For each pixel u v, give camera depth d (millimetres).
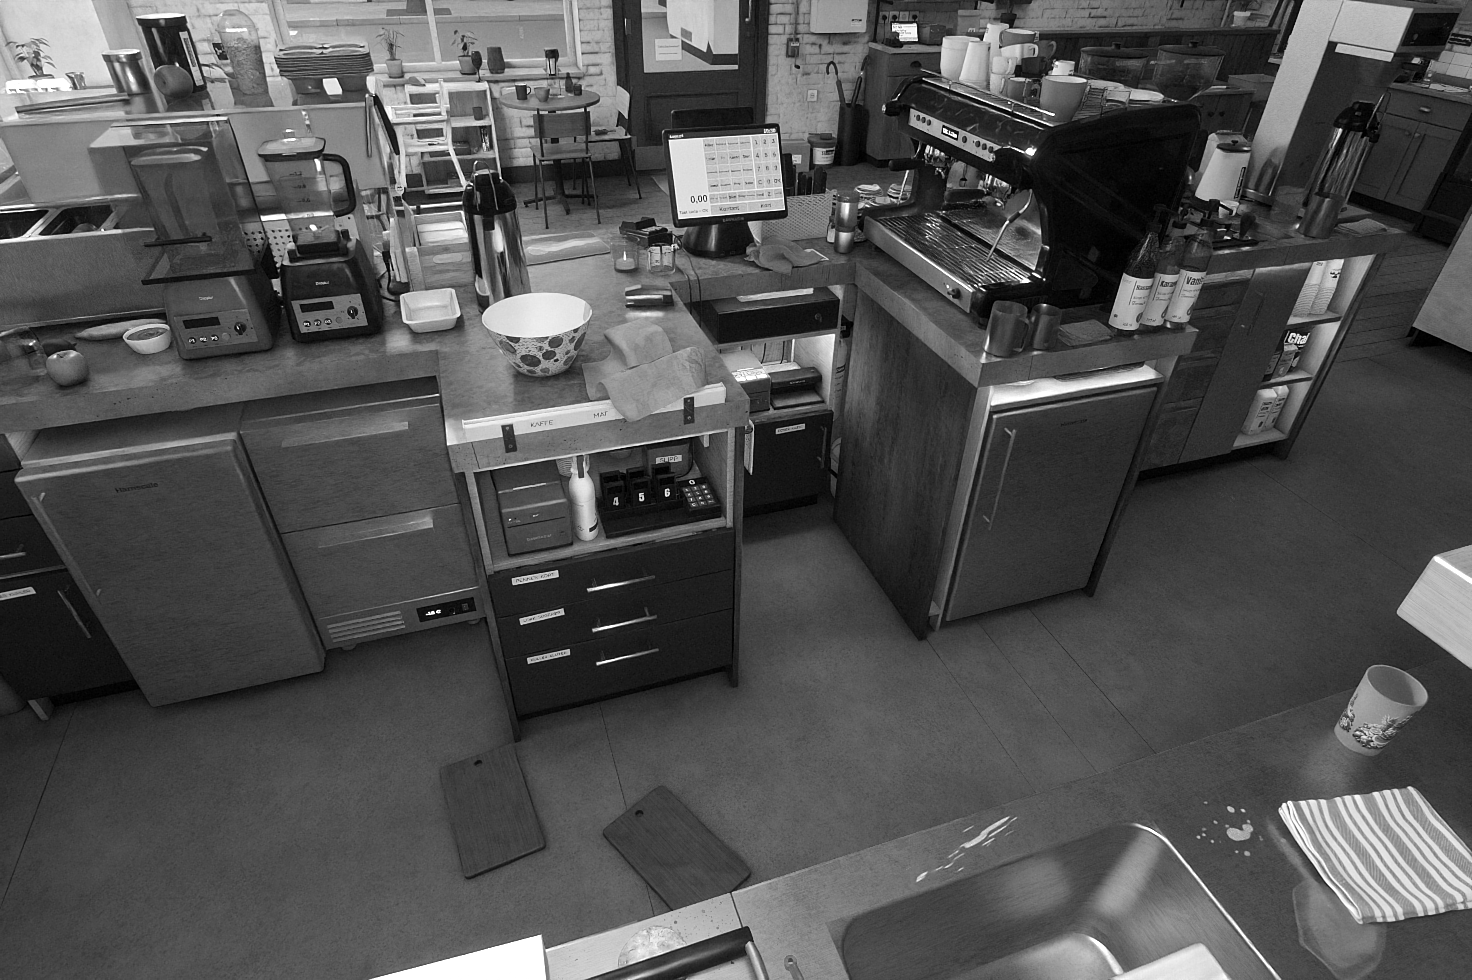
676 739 2311
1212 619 2737
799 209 2668
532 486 1965
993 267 2268
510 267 2120
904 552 2621
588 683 2255
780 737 2323
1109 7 7447
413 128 5942
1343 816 1150
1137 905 1206
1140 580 2889
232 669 2321
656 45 6440
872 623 2695
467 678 2475
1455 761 1244
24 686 2213
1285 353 3216
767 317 2591
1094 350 2129
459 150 6158
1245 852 1119
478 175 2013
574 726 2340
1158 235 2145
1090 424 2330
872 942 1099
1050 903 1229
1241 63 5898
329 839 2046
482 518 1862
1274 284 2899
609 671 2255
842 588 2828
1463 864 1089
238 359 1975
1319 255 2861
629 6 6209
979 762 2267
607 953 999
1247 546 3053
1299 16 2886
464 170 6453
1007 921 1212
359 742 2281
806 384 2890
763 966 804
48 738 2267
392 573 2390
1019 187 1982
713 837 2055
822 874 1085
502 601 1994
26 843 2016
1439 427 3789
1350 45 2746
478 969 919
